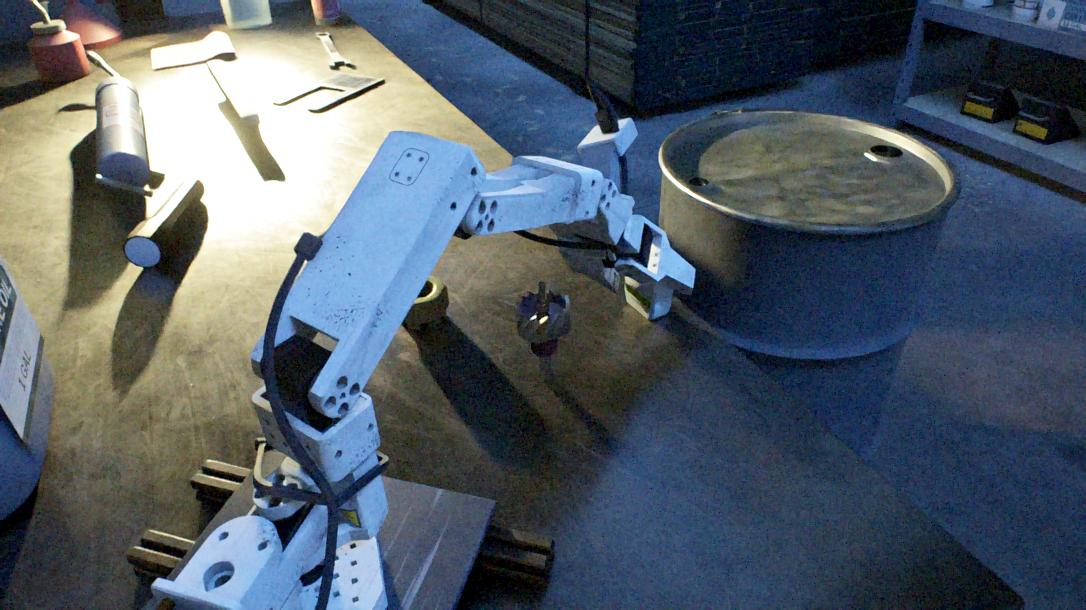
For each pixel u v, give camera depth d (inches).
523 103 140.66
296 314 13.14
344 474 13.14
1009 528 55.75
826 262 40.04
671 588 15.76
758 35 129.27
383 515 14.86
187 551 16.00
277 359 12.65
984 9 106.62
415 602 14.54
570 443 19.49
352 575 14.44
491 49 173.45
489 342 23.31
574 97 142.66
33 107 44.84
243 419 20.65
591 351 22.76
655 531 17.03
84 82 48.89
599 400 20.87
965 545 54.64
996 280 84.54
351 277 13.05
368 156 36.34
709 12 121.82
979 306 80.34
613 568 16.23
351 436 12.98
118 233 30.37
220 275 27.27
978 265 87.38
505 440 19.66
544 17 147.54
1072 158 101.41
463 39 182.00
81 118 42.74
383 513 14.84
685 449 19.17
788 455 18.87
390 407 20.90
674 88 126.96
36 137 40.35
